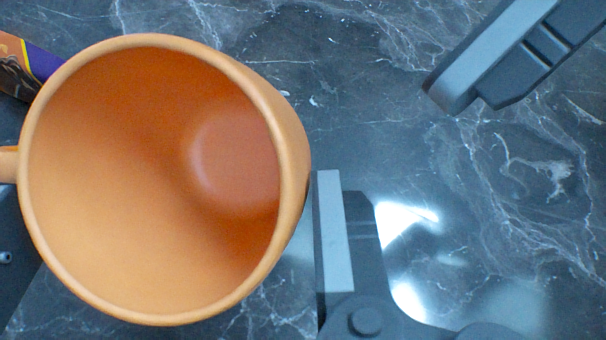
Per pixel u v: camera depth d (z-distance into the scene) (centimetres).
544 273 35.3
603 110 43.1
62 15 44.7
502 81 8.1
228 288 9.8
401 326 7.2
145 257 11.8
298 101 41.5
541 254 36.0
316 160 38.8
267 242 11.9
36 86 34.2
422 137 40.5
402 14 47.5
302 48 44.5
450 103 8.2
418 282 34.4
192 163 15.6
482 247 36.0
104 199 11.9
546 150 40.6
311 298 33.4
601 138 41.6
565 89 44.1
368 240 9.3
